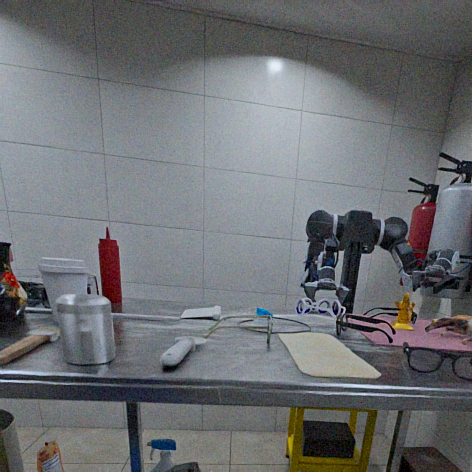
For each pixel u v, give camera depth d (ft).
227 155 5.626
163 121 5.368
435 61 5.552
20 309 2.472
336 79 5.467
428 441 6.017
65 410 6.708
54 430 6.682
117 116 5.276
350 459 5.687
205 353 2.070
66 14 4.824
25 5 4.742
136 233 5.838
